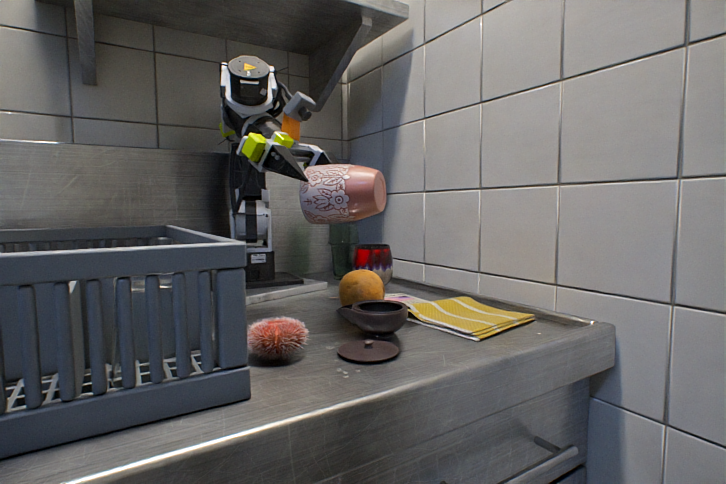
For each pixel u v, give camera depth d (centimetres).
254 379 40.7
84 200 81.0
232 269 35.1
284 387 38.9
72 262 29.0
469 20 74.5
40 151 76.9
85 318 40.5
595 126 56.4
